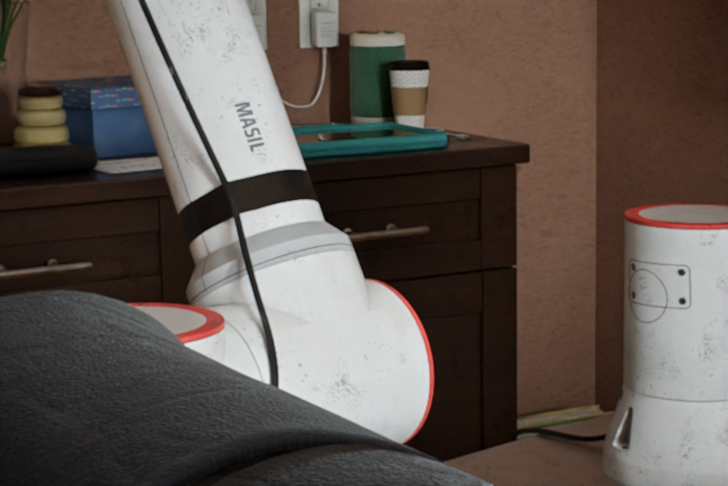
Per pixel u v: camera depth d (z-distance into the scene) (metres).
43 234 2.415
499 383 2.788
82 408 0.462
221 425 0.432
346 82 3.088
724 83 3.018
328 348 1.183
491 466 1.560
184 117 1.233
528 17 3.238
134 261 2.488
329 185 2.604
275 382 1.142
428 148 2.694
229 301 1.201
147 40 1.249
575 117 3.315
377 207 2.646
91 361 0.500
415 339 1.229
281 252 1.199
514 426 2.812
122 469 0.421
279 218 1.218
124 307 0.594
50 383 0.485
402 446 0.440
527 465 1.561
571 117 3.311
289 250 1.200
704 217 1.489
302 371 1.164
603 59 3.301
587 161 3.341
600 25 3.299
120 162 2.586
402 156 2.640
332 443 0.427
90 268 2.409
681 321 1.469
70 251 2.443
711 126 3.057
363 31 2.980
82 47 2.862
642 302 1.489
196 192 1.229
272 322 1.175
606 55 3.292
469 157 2.692
